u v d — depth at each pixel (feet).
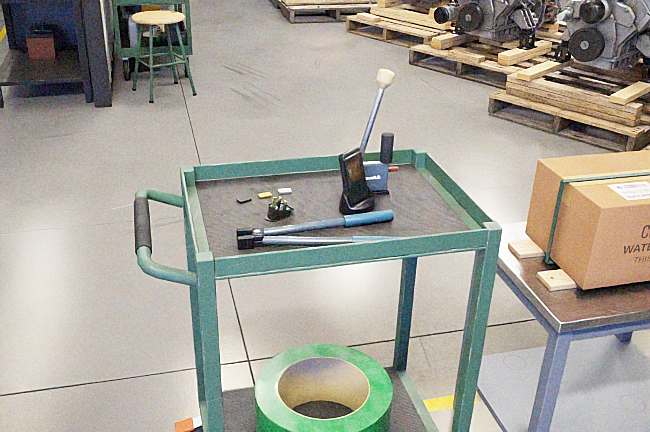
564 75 15.441
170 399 6.748
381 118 13.951
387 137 4.648
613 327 4.896
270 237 4.157
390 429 5.575
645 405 5.975
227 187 4.897
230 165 4.991
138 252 4.009
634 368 6.408
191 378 7.022
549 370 4.933
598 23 13.052
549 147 12.804
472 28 16.082
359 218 4.403
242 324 7.839
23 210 10.118
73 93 14.886
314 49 18.602
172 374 7.068
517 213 10.421
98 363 7.186
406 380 6.107
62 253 9.088
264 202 4.705
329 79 16.217
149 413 6.573
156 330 7.701
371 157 5.247
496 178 11.522
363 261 4.084
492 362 6.442
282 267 3.961
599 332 4.883
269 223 4.445
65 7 16.120
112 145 12.373
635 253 4.920
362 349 7.500
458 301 8.344
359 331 7.778
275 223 4.447
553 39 18.445
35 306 8.037
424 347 7.555
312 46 18.879
